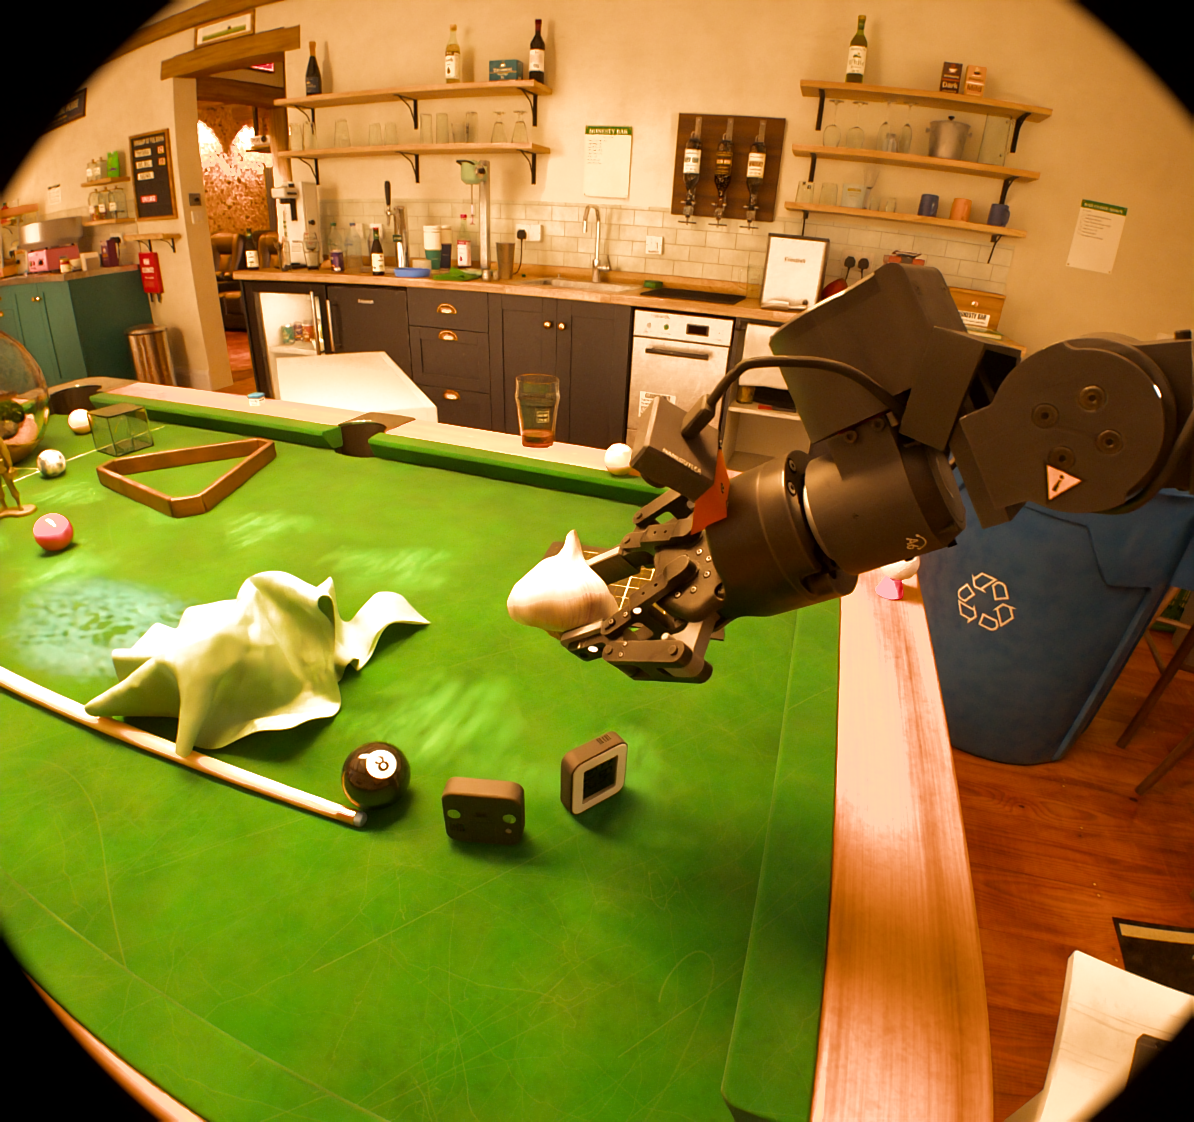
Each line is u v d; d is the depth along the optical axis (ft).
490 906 1.301
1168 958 3.575
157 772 1.518
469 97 9.928
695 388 9.196
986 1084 0.898
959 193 8.554
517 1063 1.029
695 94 8.997
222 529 2.729
